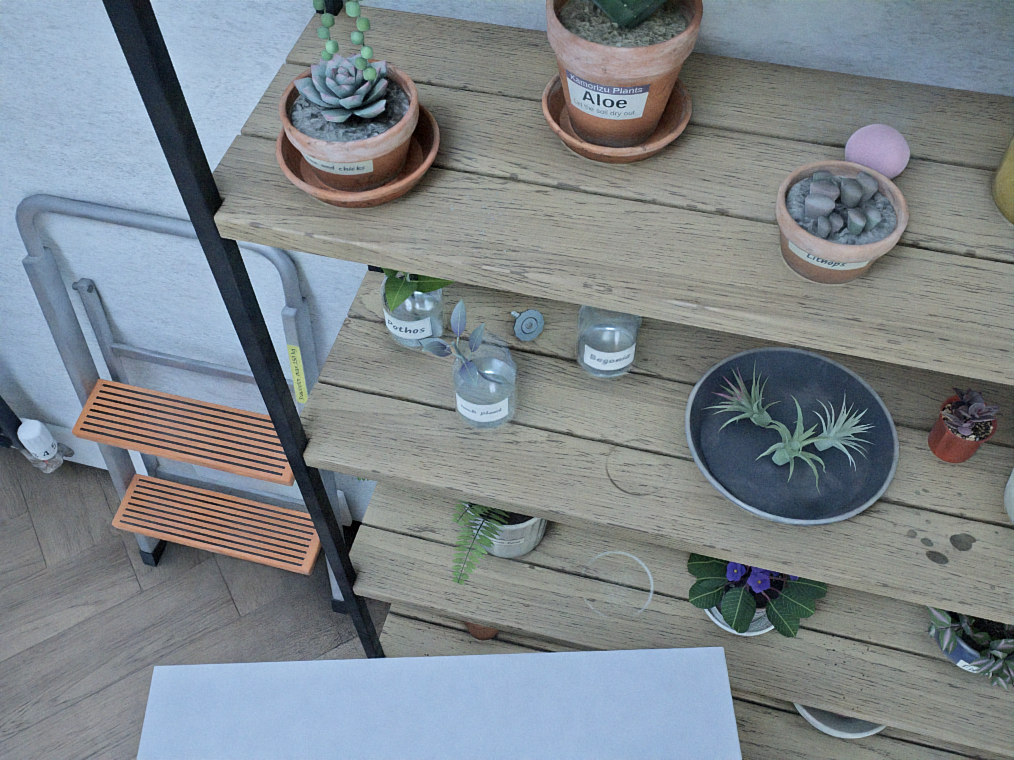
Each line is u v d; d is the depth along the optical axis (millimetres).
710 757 743
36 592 1750
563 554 1275
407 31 827
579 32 673
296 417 943
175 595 1742
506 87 779
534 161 727
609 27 673
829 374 996
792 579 1118
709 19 797
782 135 740
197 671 790
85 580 1762
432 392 1018
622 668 785
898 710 1148
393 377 1031
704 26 804
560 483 951
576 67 656
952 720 1140
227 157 736
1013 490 897
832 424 943
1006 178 669
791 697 1164
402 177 712
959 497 934
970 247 667
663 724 759
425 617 1562
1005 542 905
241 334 818
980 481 944
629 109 682
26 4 980
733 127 746
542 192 707
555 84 748
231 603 1731
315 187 679
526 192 707
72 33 996
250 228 697
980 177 708
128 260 1308
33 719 1616
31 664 1672
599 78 658
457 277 681
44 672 1663
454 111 763
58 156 1165
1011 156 661
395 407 1008
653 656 791
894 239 609
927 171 713
